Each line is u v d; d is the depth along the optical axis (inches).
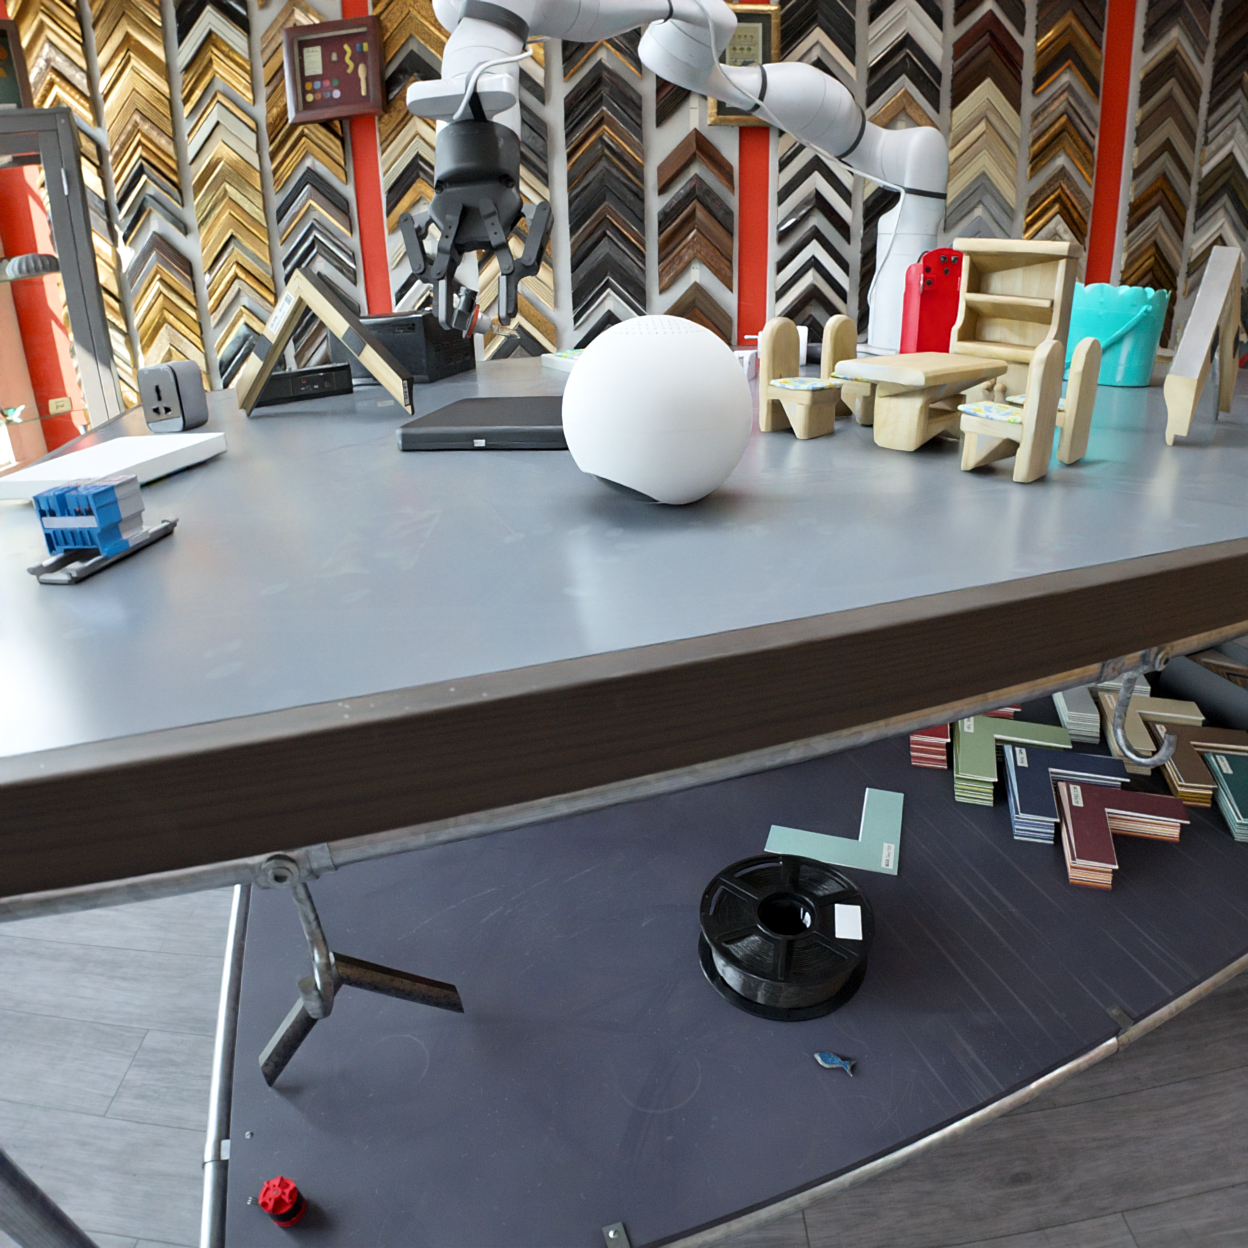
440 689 9.13
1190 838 38.51
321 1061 28.53
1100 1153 32.08
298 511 16.50
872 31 71.84
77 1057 37.30
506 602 11.49
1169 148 76.23
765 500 16.11
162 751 7.93
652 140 77.61
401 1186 23.90
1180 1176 30.21
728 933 31.90
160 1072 37.18
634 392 13.57
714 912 33.31
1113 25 71.29
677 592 11.68
